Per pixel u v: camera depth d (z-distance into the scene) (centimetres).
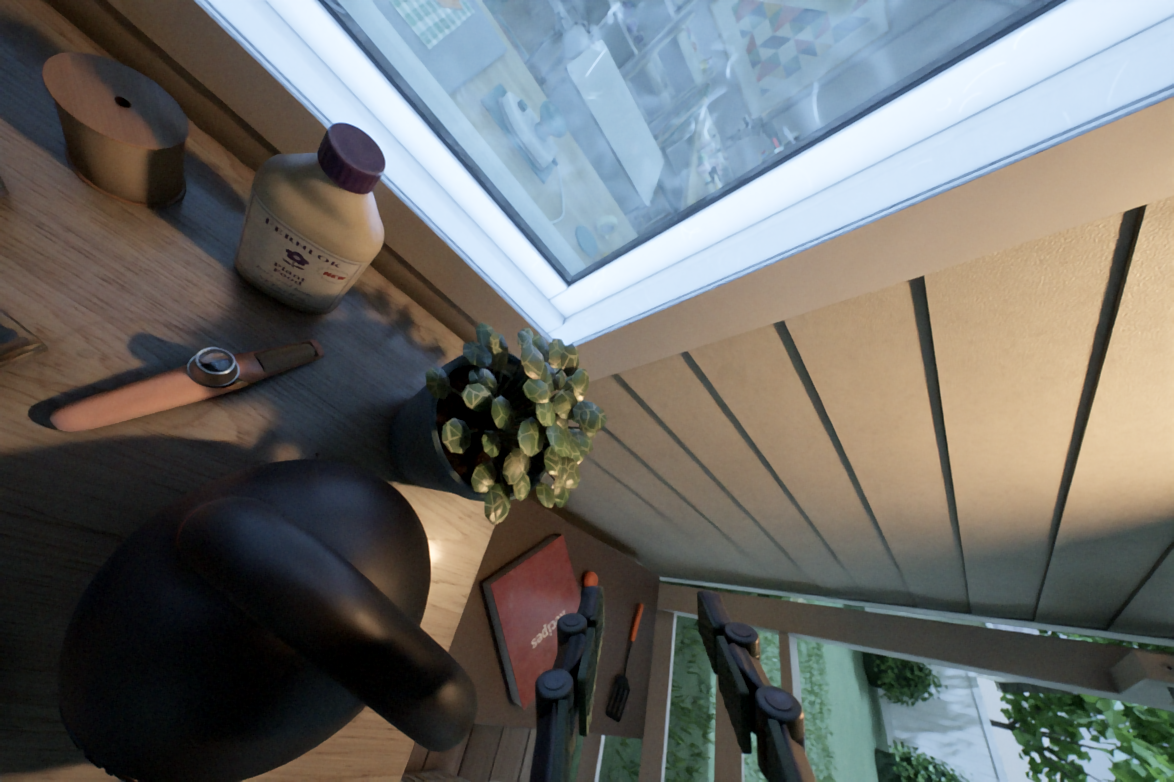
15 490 25.2
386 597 16.5
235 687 18.9
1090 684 80.9
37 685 24.3
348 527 24.5
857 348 40.7
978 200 27.1
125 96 27.6
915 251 31.0
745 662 15.3
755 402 52.4
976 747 720.5
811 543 90.7
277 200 27.7
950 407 43.9
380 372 45.6
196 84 35.4
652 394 56.9
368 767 36.2
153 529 21.7
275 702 19.8
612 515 112.2
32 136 29.2
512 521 95.6
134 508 28.9
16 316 26.8
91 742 18.3
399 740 38.6
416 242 43.8
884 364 41.7
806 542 90.9
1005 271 30.8
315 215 28.6
